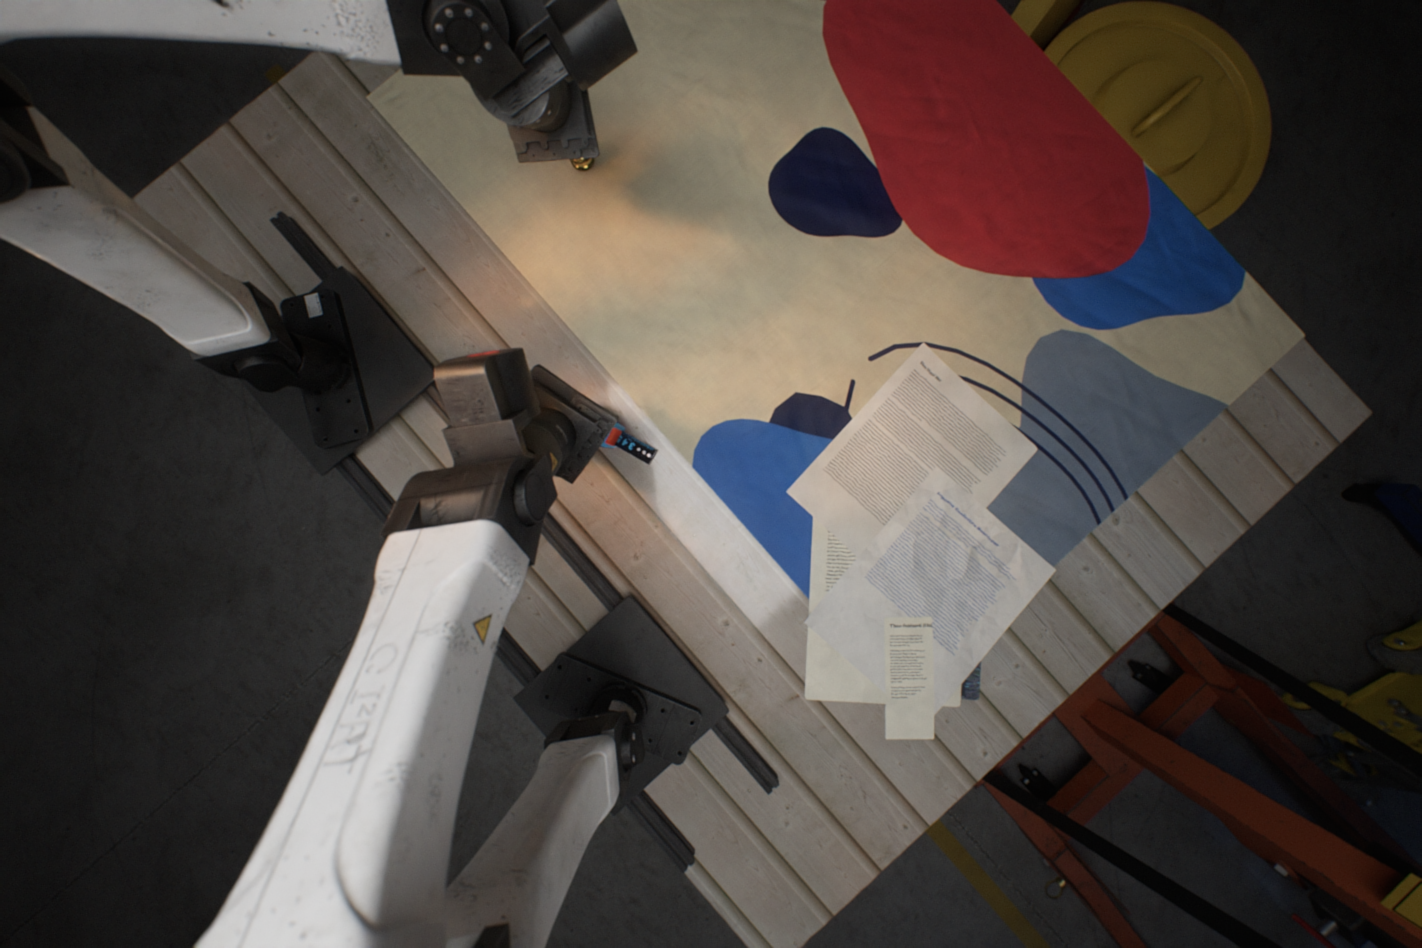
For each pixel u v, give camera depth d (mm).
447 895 224
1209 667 1213
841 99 585
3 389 1383
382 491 554
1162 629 1215
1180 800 1374
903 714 557
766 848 551
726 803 552
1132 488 570
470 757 1357
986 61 589
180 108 1421
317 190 575
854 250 578
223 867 1338
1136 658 1389
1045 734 1377
